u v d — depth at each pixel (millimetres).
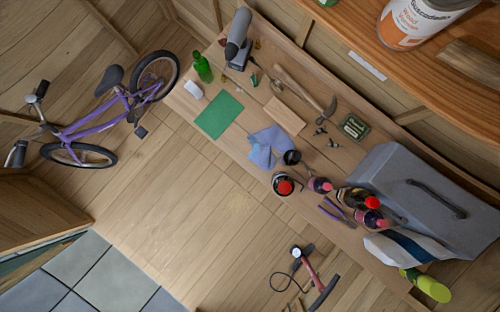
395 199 931
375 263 1098
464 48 522
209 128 1122
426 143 1115
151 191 1970
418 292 1162
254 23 1132
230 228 1955
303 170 1118
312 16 567
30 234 1552
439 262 1181
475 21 552
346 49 891
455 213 923
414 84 547
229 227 1956
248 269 1940
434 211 929
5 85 1469
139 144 1988
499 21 552
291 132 1093
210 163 1980
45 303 1934
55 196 1932
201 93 1102
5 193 1730
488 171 1034
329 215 1095
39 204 1797
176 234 1953
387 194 932
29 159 1924
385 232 1064
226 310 1926
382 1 556
